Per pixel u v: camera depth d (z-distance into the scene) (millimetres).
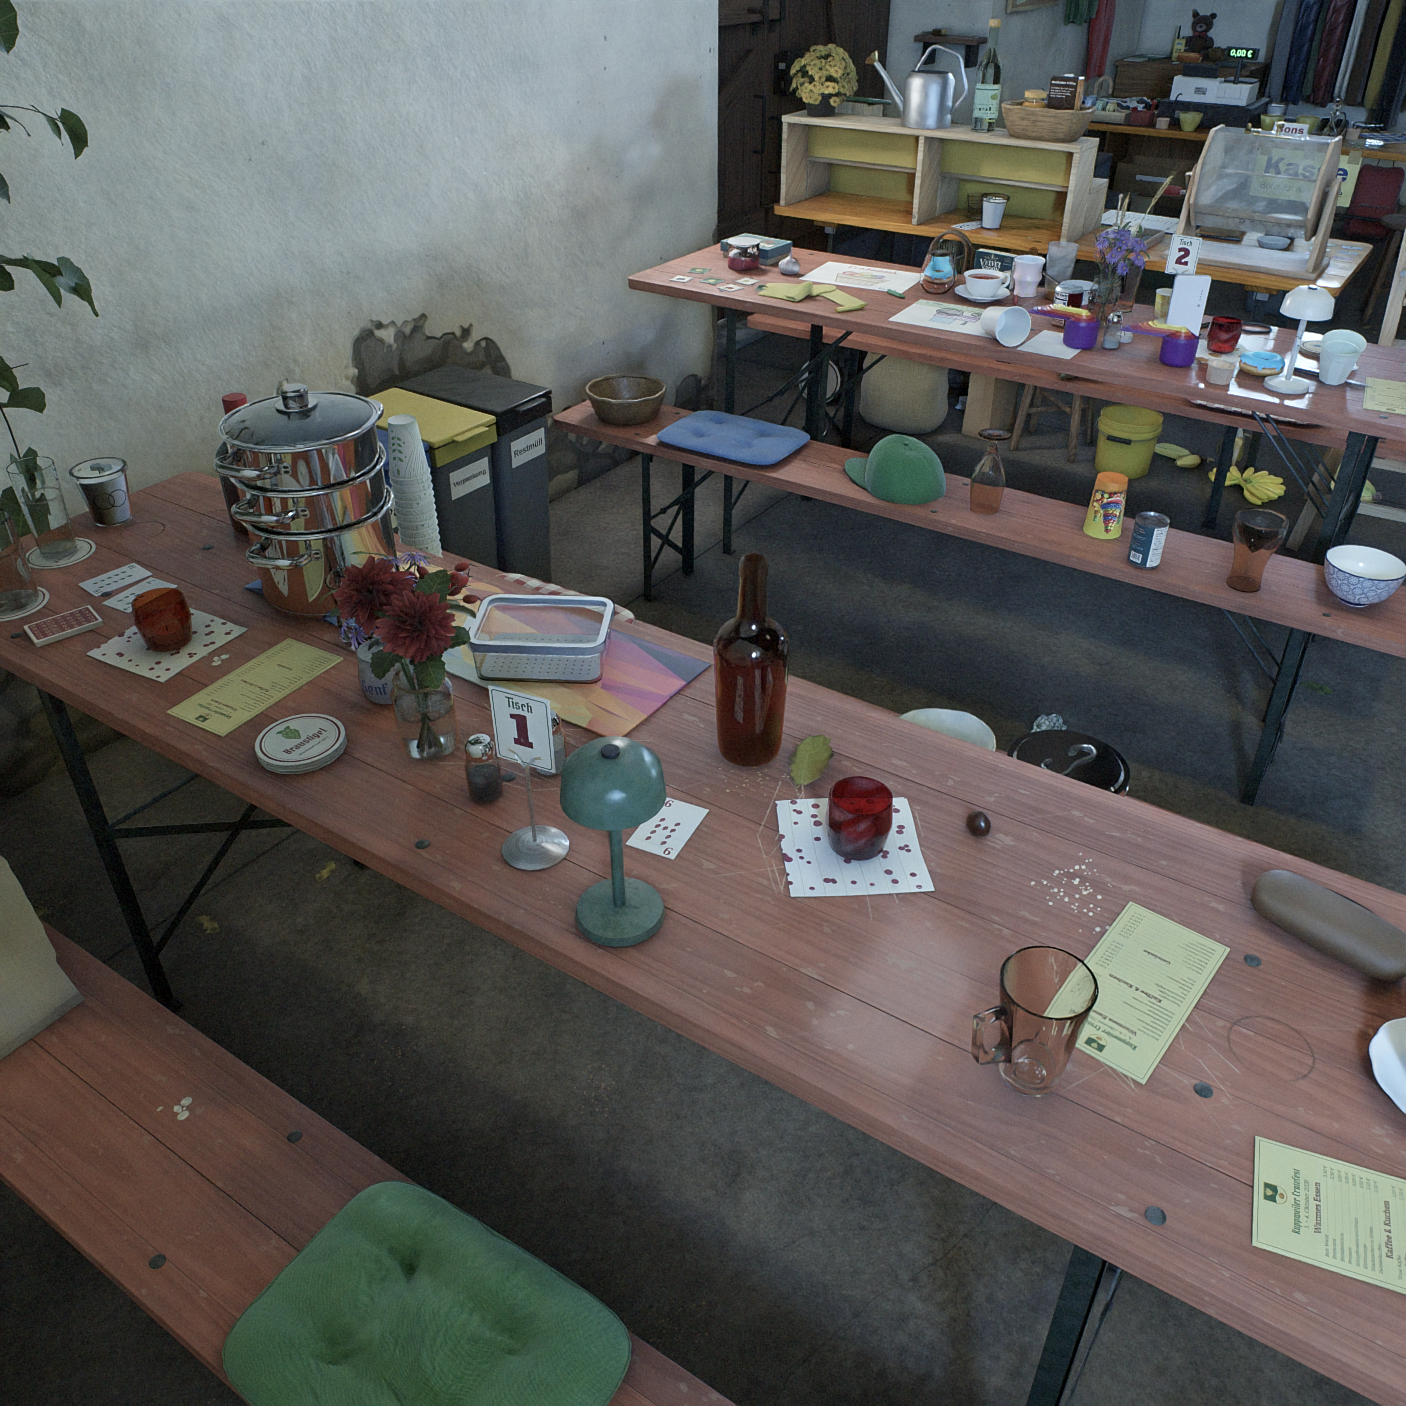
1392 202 6693
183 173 2452
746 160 5078
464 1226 1208
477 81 3027
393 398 2988
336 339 2918
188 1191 1266
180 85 2385
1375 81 6147
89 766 2674
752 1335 1613
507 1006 2096
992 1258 1704
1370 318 5530
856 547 3566
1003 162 3633
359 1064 1991
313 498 1588
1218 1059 1054
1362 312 5610
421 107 2905
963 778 1392
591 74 3362
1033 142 3416
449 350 3248
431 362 3207
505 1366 1092
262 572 1682
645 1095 1940
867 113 3855
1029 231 3671
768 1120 1899
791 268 3222
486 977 2152
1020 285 3053
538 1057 2003
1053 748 1717
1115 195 6757
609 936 1165
